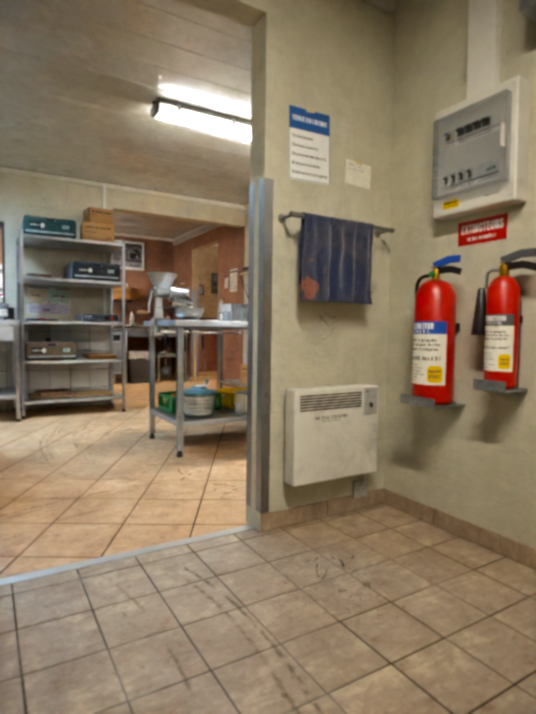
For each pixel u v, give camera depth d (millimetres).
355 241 2038
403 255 2202
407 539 1928
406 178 2177
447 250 1992
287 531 1993
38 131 3764
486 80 1776
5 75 2919
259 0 1850
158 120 3550
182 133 3784
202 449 3342
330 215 2082
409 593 1527
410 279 2168
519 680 1144
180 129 3708
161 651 1234
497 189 1711
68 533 1941
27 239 4399
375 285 2238
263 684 1123
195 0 1805
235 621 1369
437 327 1854
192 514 2164
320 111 2026
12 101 3260
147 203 5363
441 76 1998
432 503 2081
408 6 2143
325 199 2064
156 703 1060
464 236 1917
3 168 4602
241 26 2428
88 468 2848
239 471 2834
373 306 2239
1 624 1333
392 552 1813
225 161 4408
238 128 3481
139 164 4518
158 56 2707
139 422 4273
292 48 1938
